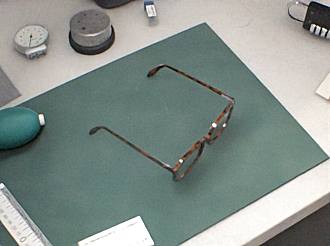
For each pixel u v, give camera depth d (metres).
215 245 0.710
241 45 0.884
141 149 0.767
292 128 0.805
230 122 0.801
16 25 0.872
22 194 0.718
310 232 1.370
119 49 0.860
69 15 0.891
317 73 0.868
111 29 0.861
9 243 0.682
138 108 0.801
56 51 0.849
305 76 0.862
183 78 0.835
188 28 0.894
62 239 0.691
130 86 0.820
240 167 0.765
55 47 0.854
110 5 0.895
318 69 0.872
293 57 0.880
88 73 0.826
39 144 0.758
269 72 0.860
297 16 0.929
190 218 0.721
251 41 0.890
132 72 0.833
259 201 0.746
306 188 0.762
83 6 0.904
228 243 0.712
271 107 0.821
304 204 0.749
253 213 0.736
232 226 0.725
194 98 0.818
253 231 0.724
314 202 0.756
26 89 0.808
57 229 0.698
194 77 0.838
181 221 0.718
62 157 0.750
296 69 0.868
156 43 0.867
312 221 1.336
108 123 0.784
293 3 0.885
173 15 0.907
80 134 0.771
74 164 0.746
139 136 0.777
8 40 0.855
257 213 0.737
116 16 0.896
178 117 0.798
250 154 0.777
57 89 0.807
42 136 0.764
